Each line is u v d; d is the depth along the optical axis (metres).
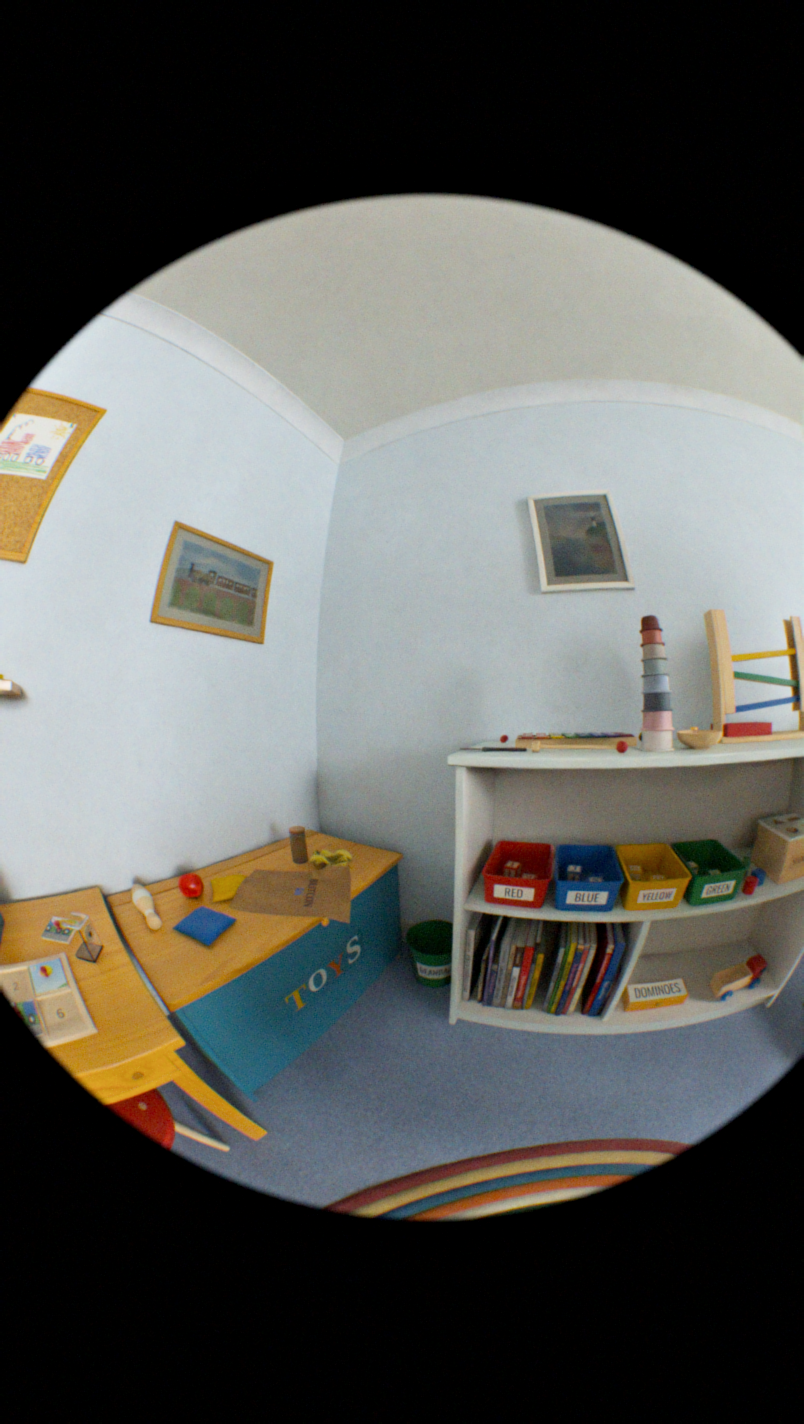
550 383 0.723
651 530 0.700
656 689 0.496
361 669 1.120
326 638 1.198
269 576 0.940
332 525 1.224
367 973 0.705
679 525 0.654
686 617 0.670
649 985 0.468
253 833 0.880
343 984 0.599
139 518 0.470
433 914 0.980
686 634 0.673
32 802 0.238
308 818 1.135
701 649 0.652
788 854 0.303
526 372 0.694
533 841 0.836
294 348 0.519
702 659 0.651
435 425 1.010
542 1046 0.442
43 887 0.198
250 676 0.912
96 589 0.405
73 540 0.303
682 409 0.545
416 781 1.018
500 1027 0.547
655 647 0.499
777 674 0.520
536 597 0.867
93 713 0.429
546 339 0.496
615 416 0.695
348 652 1.148
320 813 1.198
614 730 0.769
